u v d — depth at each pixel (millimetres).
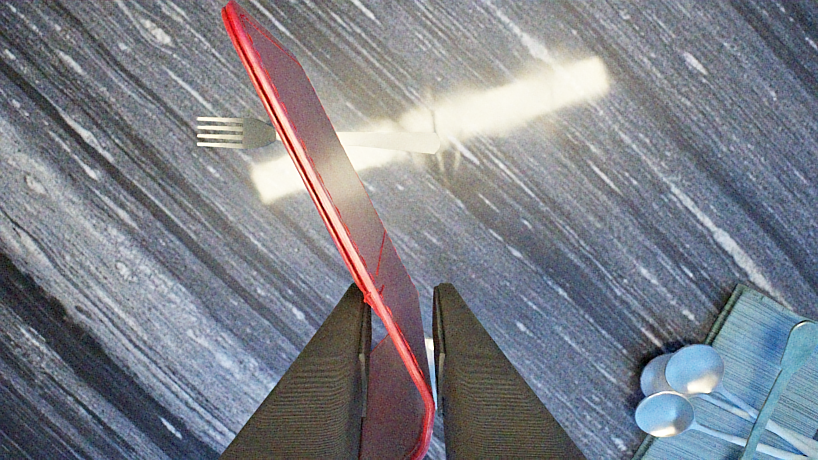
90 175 537
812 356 526
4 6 518
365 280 137
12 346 563
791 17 502
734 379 531
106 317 555
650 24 507
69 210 542
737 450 540
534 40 511
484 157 526
